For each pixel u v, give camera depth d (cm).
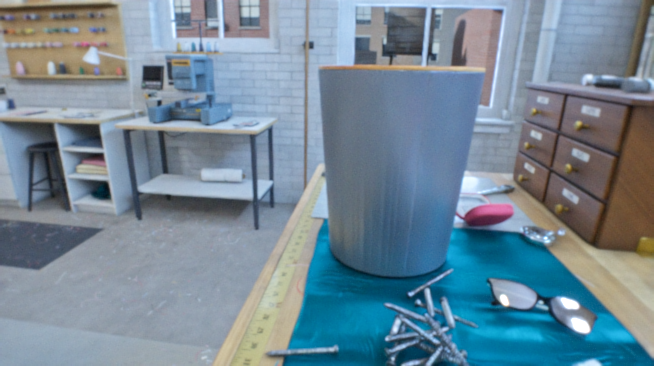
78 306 185.6
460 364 37.1
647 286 54.1
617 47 259.7
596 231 65.5
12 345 157.4
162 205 319.5
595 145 67.7
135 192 280.6
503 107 294.6
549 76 272.1
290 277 55.3
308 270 57.1
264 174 326.0
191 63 248.6
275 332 43.9
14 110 310.9
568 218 74.3
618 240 64.3
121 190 298.2
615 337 43.4
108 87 318.4
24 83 327.2
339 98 49.4
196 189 287.0
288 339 42.8
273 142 315.7
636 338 43.3
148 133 327.5
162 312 184.0
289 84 298.4
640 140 58.5
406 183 49.3
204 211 309.3
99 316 179.0
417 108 45.5
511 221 76.5
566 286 54.0
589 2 253.2
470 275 56.6
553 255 63.0
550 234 68.1
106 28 297.4
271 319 46.1
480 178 105.4
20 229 265.7
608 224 63.6
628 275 57.1
